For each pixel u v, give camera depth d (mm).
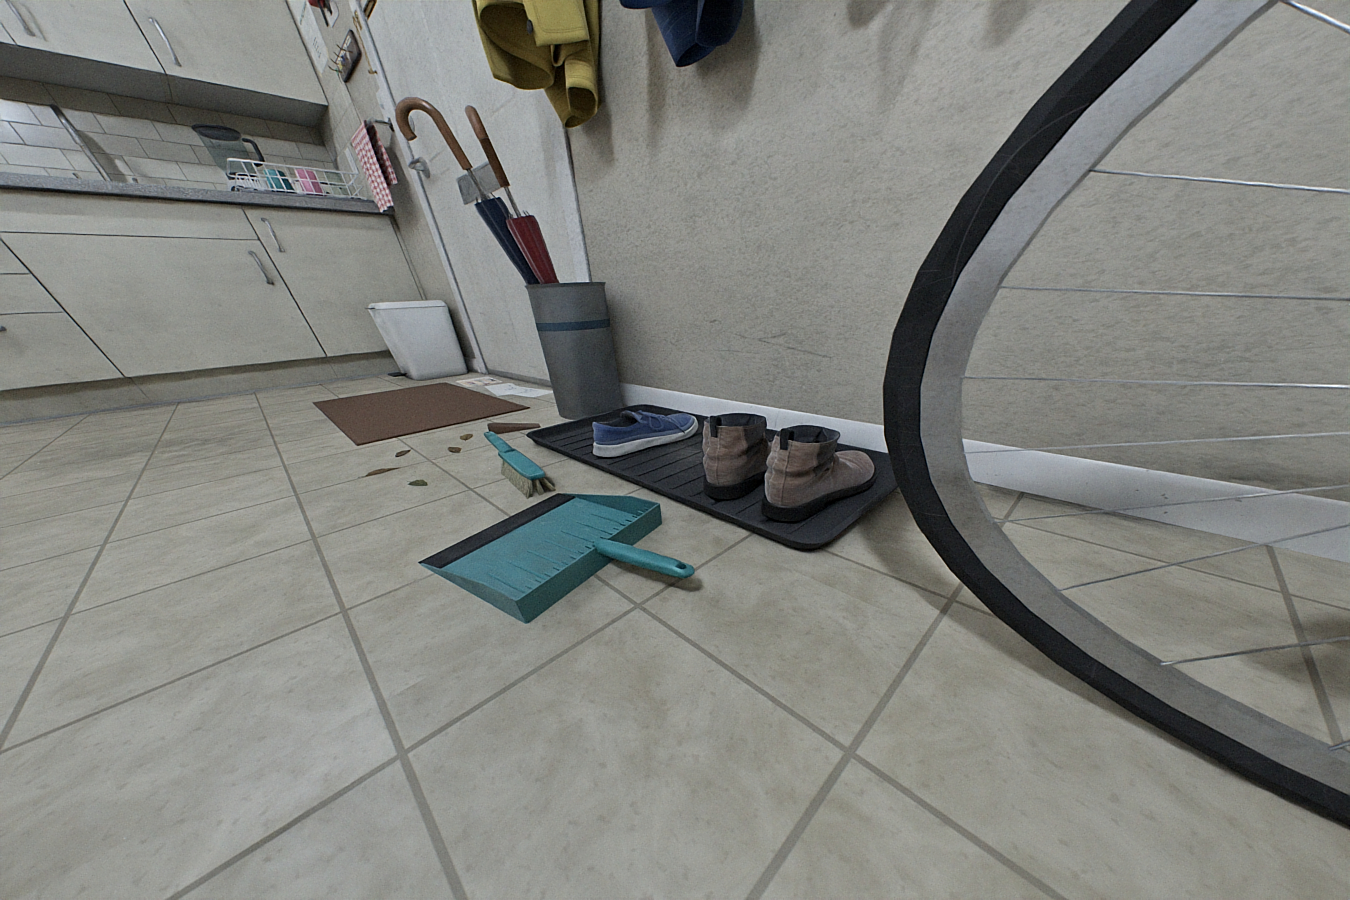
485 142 752
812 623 406
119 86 1518
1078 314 512
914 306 291
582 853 246
